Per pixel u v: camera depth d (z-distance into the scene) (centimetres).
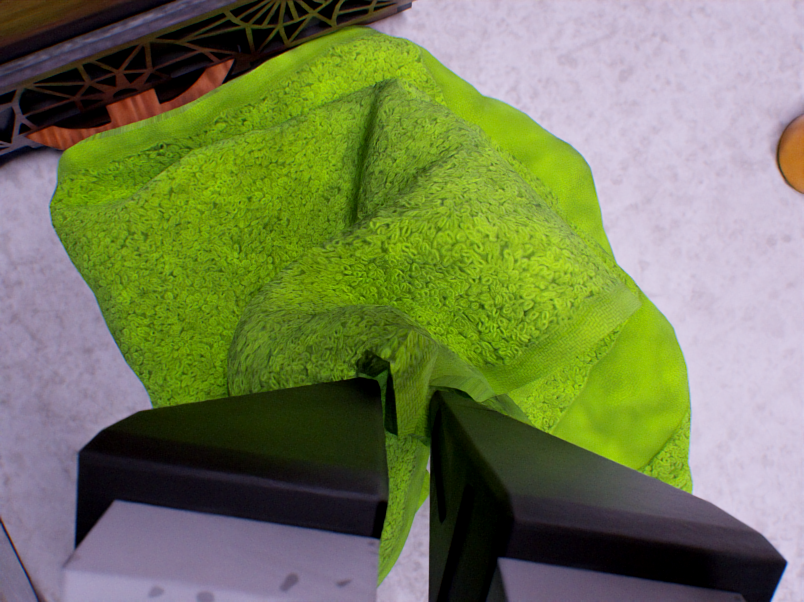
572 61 22.3
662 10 22.3
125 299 19.3
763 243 22.5
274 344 12.4
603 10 22.3
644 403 20.3
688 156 22.4
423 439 10.8
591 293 13.4
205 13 16.5
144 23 16.4
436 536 8.0
